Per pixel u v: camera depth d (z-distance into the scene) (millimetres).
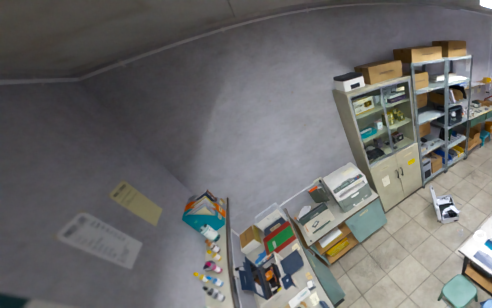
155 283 368
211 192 1085
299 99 1442
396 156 2344
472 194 3110
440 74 2504
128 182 377
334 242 2055
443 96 2527
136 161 449
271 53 1015
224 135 1022
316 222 1858
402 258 2329
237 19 667
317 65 1391
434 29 2085
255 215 1562
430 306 1936
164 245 503
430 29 2046
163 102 542
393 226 2659
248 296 1057
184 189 846
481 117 3374
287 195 1814
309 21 1083
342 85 1477
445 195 2954
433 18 1961
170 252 526
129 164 399
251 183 1408
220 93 853
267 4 691
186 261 618
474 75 3255
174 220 644
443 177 3385
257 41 874
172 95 574
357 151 2082
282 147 1538
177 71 539
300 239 1774
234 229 1393
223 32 651
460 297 1610
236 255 1222
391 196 2657
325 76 1516
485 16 2526
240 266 1096
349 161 2313
